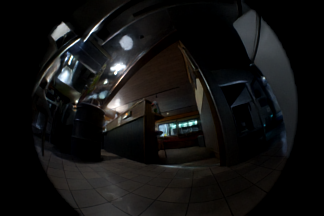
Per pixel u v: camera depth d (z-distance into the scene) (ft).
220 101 2.059
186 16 3.055
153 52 5.226
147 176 1.736
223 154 1.620
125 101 13.114
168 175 1.785
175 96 13.045
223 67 7.336
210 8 1.919
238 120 5.128
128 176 1.594
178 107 16.830
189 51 3.431
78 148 2.058
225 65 7.008
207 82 2.444
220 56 6.053
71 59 3.536
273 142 0.710
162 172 2.080
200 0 1.118
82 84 6.506
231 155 1.401
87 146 2.461
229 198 0.333
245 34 0.513
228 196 0.379
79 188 0.337
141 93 11.620
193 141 15.306
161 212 0.413
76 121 2.493
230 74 6.837
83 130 2.565
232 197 0.319
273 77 0.362
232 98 3.132
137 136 4.325
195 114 18.570
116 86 8.103
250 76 5.579
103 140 9.543
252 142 2.205
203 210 0.328
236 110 4.970
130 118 5.207
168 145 16.871
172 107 16.627
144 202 0.610
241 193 0.283
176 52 6.254
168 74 8.786
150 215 0.349
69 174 0.473
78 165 1.133
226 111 1.888
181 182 1.262
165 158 4.831
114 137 6.652
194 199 0.600
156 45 4.699
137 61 5.791
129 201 0.574
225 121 1.811
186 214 0.334
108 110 15.469
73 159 1.336
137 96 12.196
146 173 1.986
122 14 2.416
